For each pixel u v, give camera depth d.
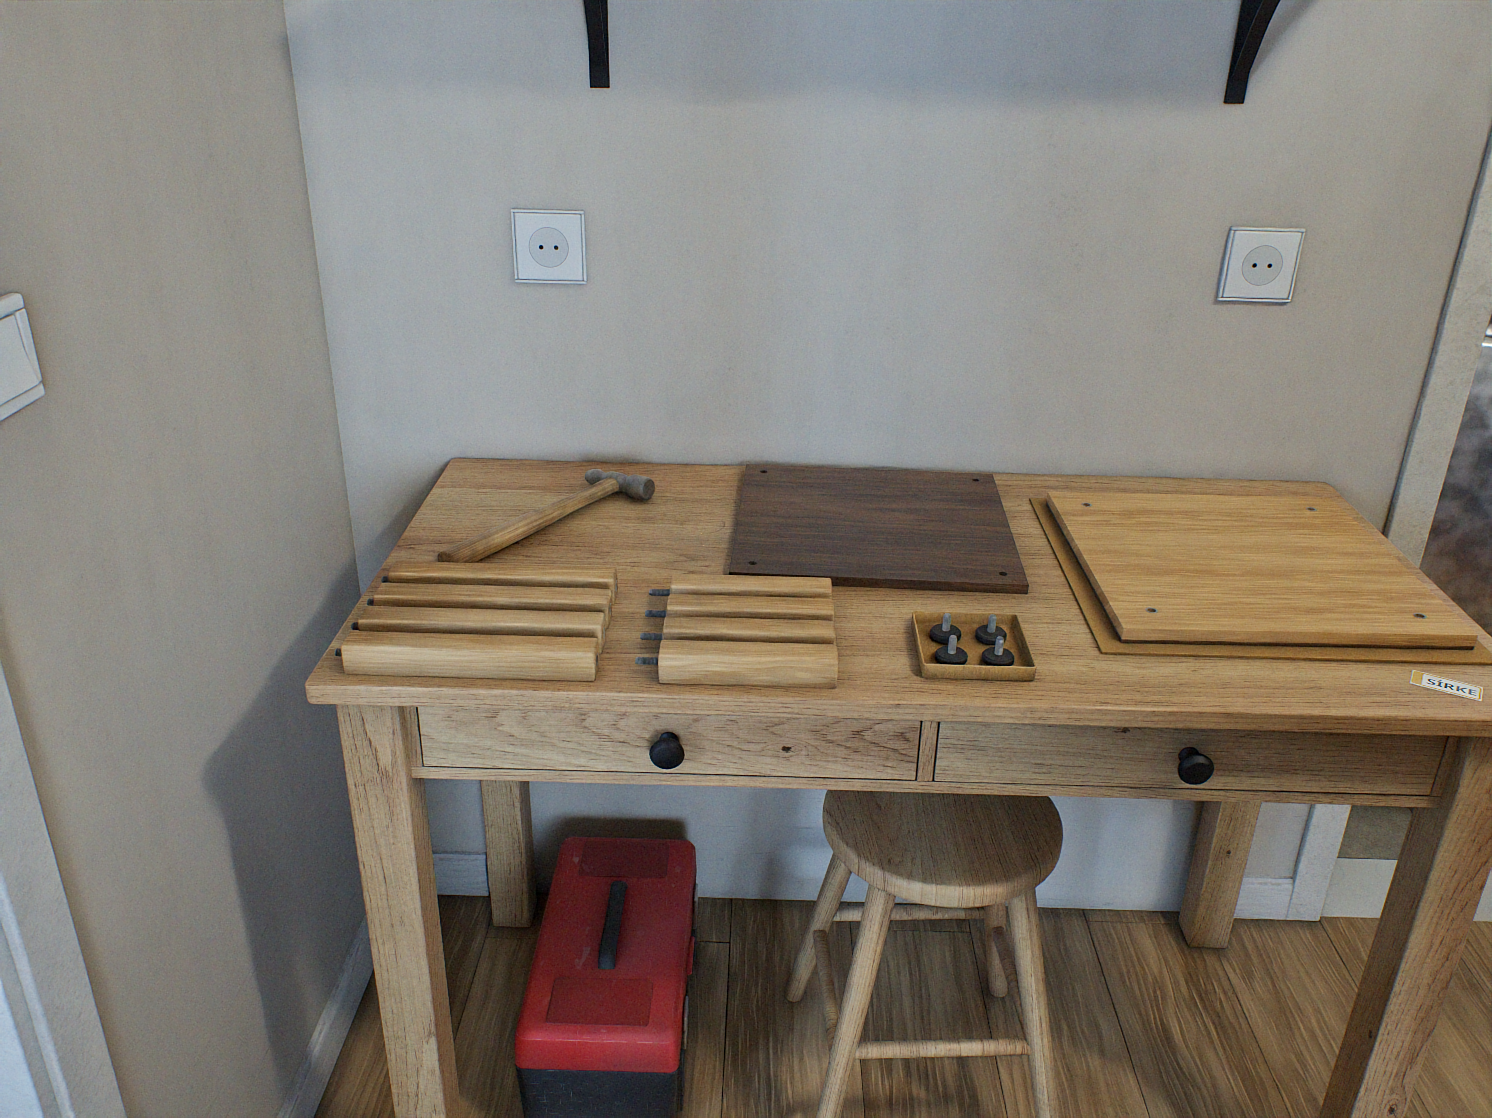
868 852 1.450
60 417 1.025
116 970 1.141
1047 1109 1.547
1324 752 1.226
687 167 1.537
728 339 1.631
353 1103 1.658
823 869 2.007
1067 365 1.638
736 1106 1.667
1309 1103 1.693
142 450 1.161
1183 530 1.483
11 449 0.960
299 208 1.531
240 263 1.365
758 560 1.406
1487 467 1.981
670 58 1.484
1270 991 1.877
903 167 1.533
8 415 0.938
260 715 1.454
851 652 1.246
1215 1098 1.697
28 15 0.967
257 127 1.401
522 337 1.635
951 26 1.463
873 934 1.464
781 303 1.609
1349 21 1.453
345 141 1.532
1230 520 1.513
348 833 1.781
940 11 1.456
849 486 1.611
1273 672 1.229
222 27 1.306
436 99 1.508
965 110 1.503
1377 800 1.252
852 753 1.236
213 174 1.293
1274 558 1.417
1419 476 1.681
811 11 1.459
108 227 1.091
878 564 1.403
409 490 1.732
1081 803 1.942
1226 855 1.877
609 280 1.600
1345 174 1.527
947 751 1.233
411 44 1.482
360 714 1.206
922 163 1.530
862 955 1.474
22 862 0.967
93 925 1.099
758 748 1.236
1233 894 1.909
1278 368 1.634
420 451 1.707
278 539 1.493
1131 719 1.169
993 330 1.619
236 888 1.400
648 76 1.493
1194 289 1.591
